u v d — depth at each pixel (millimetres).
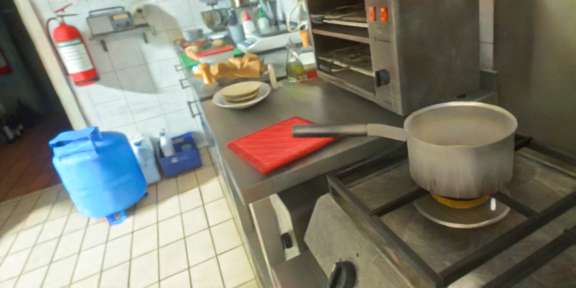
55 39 2230
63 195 2510
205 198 2198
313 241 618
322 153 685
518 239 432
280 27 1886
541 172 607
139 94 2647
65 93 2426
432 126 612
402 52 698
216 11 2484
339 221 571
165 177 2506
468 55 782
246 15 1952
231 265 1633
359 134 530
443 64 756
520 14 763
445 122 614
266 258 673
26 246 2008
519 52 792
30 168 3057
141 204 2243
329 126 530
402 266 464
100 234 2009
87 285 1650
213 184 2343
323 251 585
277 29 1827
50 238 2045
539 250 399
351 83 918
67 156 1909
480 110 582
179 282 1583
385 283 451
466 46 772
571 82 708
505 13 795
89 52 2438
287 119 846
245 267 1609
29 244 2021
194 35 2418
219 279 1565
